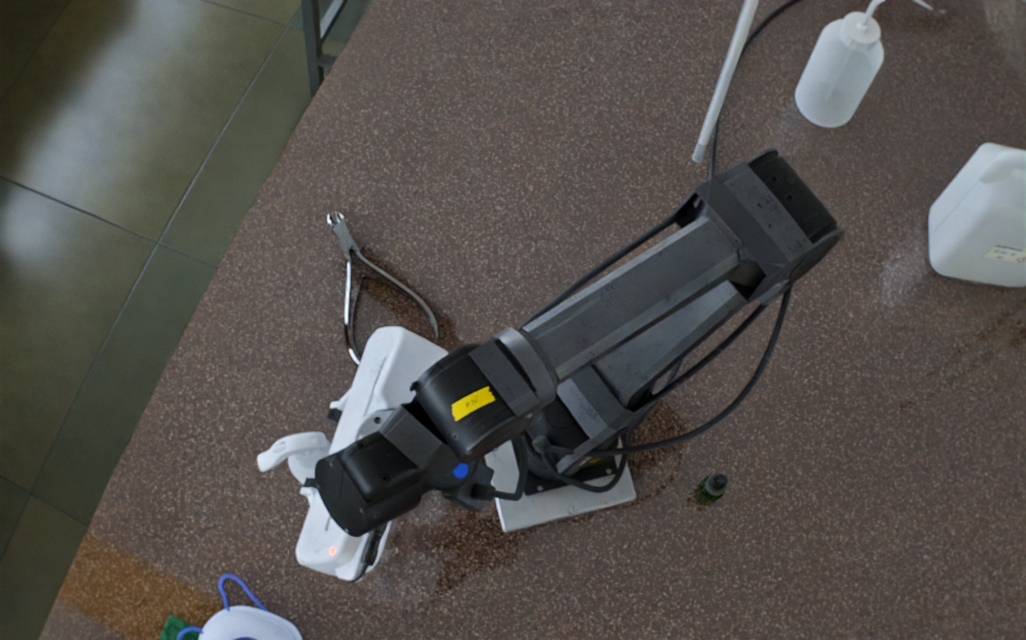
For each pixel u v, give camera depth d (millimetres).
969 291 1100
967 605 988
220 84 2220
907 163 1152
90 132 2185
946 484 1030
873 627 983
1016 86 1192
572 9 1216
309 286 1101
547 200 1132
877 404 1059
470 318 1089
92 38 2271
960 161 1154
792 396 1062
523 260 1110
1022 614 982
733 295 793
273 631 945
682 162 1148
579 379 872
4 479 1932
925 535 1013
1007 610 984
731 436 1049
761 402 1060
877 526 1017
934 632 979
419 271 1106
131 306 2051
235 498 1027
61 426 1969
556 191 1136
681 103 1173
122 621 984
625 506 1026
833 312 1092
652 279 674
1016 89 1191
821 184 1141
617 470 976
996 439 1045
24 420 1972
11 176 2153
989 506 1021
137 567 1003
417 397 652
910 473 1034
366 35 1204
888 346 1079
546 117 1166
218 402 1060
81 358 2015
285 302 1095
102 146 2173
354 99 1174
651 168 1146
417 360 779
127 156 2164
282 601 994
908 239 1120
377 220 1125
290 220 1125
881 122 1169
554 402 887
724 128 1163
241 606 992
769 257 684
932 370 1071
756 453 1043
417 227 1122
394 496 662
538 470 987
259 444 1046
